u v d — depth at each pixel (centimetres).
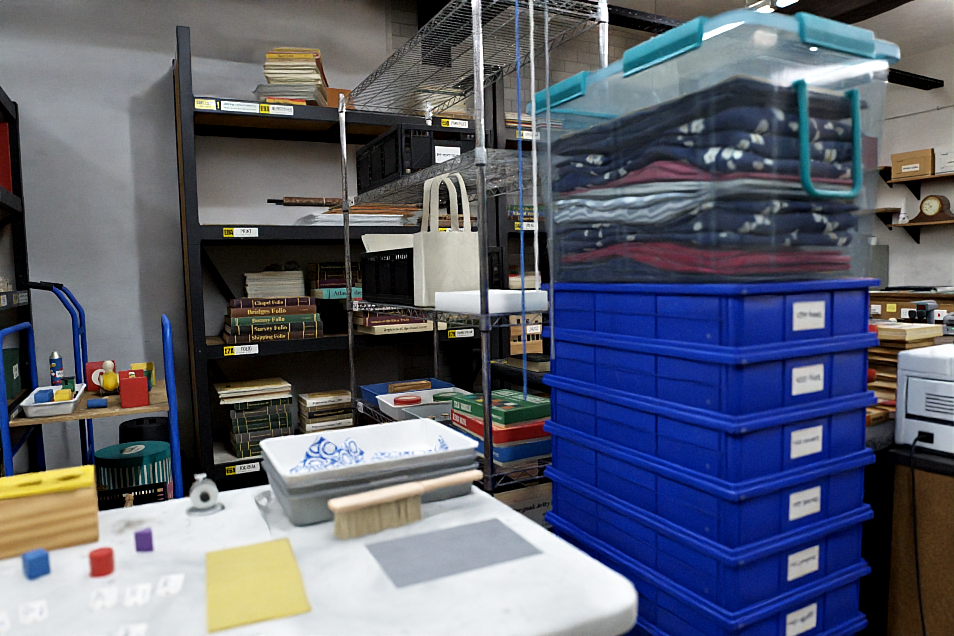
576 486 155.4
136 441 328.2
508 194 476.9
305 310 352.5
